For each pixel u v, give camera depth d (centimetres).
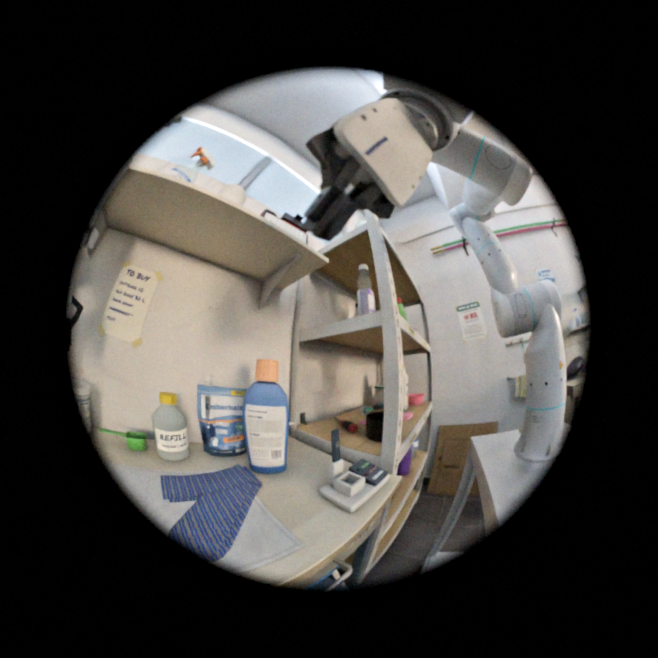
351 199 10.4
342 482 18.9
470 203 22.1
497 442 20.4
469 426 73.6
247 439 25.1
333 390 75.7
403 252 146.9
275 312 59.1
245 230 31.6
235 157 48.7
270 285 50.2
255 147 56.3
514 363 61.1
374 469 23.6
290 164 80.7
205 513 7.4
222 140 37.4
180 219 22.2
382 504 15.0
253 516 10.7
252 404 27.1
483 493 9.4
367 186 10.1
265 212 34.5
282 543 6.8
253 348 50.0
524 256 56.0
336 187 8.9
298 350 62.5
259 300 54.1
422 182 111.7
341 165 8.0
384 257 41.0
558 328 9.1
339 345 80.7
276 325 58.6
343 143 6.2
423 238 132.0
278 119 53.0
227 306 45.0
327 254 67.0
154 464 10.8
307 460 32.1
